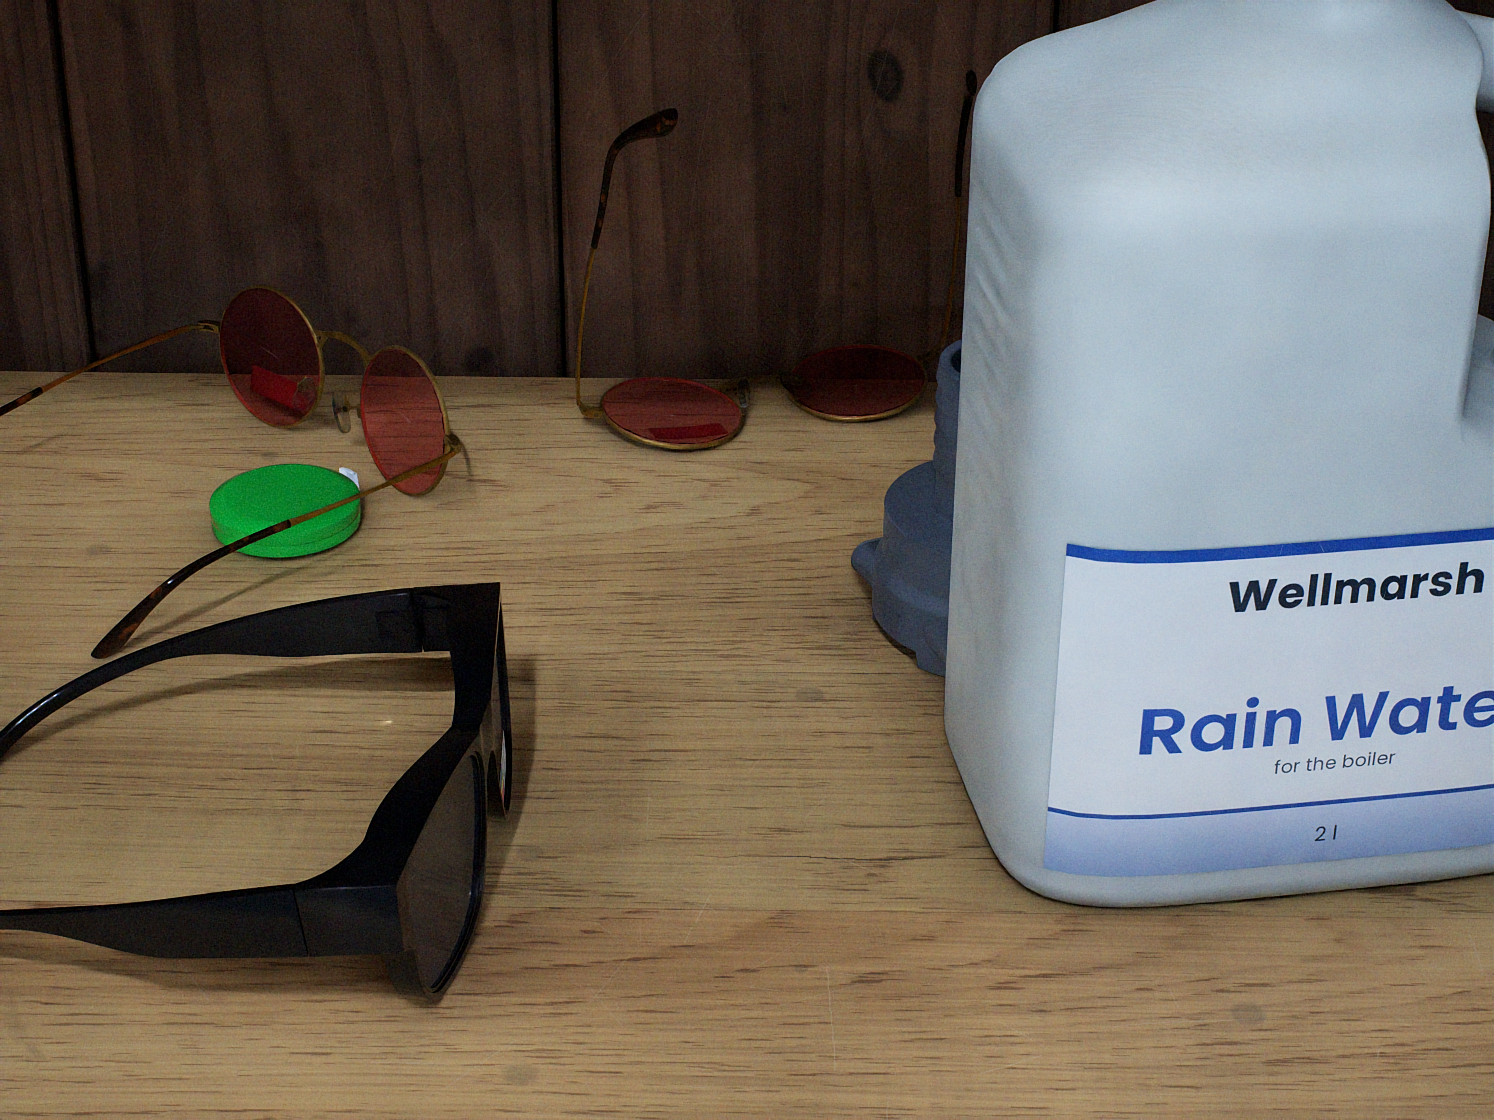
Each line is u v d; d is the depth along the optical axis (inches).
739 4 42.37
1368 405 28.43
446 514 38.83
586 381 42.33
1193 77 27.91
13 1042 29.23
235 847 32.18
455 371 45.35
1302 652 29.74
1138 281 27.48
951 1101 28.57
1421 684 30.20
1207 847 30.79
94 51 42.80
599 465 40.07
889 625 35.60
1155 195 27.21
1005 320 29.35
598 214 38.52
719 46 42.69
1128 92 28.16
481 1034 29.41
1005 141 29.01
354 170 43.70
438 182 43.78
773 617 36.58
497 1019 29.62
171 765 33.57
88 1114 28.29
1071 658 29.64
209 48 42.77
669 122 36.69
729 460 40.23
